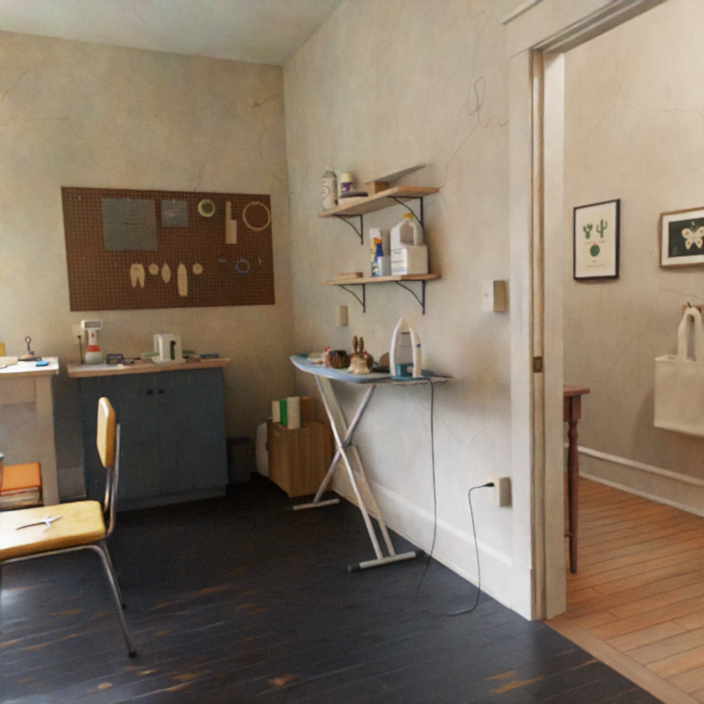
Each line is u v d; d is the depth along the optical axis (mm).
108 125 4106
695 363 3395
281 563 3021
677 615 2450
